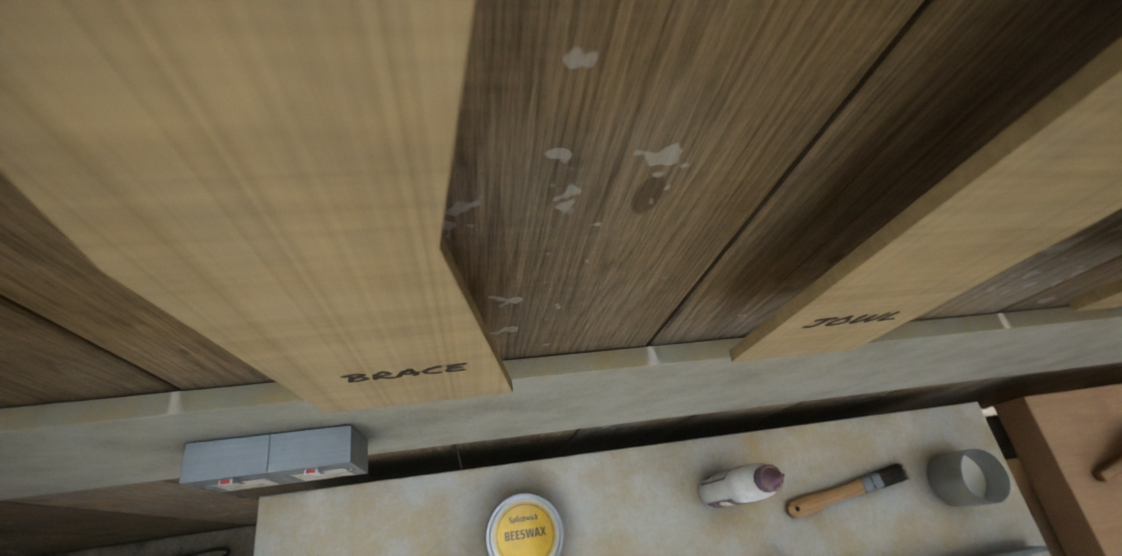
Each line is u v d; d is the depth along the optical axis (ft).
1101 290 1.200
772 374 1.953
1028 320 1.871
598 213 0.905
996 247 0.813
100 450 1.559
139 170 0.409
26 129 0.360
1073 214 0.743
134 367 1.226
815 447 2.993
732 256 1.138
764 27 0.601
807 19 0.600
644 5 0.553
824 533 2.790
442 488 2.630
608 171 0.802
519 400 1.750
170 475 2.022
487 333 0.882
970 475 2.943
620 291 1.221
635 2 0.548
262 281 0.587
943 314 1.797
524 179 0.790
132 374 1.246
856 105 0.747
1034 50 0.699
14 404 1.309
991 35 0.664
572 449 3.424
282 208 0.476
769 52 0.636
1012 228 0.756
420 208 0.507
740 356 1.184
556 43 0.580
